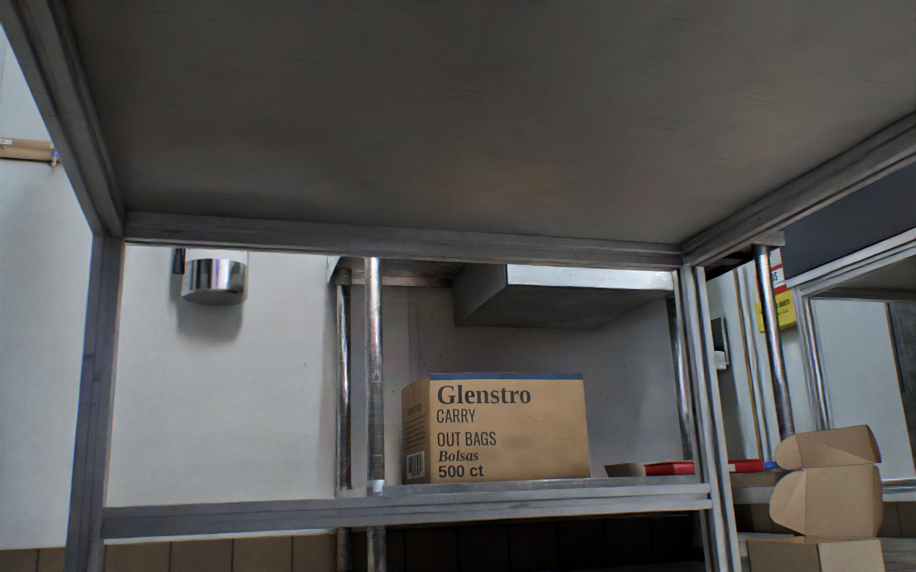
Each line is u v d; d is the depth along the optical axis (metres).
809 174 1.213
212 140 1.027
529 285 1.972
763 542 1.860
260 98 0.928
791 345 3.827
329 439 2.305
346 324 2.323
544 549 2.392
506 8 0.779
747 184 1.255
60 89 0.805
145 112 0.949
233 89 0.906
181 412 2.207
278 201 1.240
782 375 2.145
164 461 2.161
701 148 1.116
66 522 2.055
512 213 1.337
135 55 0.830
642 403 2.630
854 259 2.487
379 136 1.037
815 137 1.097
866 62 0.908
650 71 0.907
